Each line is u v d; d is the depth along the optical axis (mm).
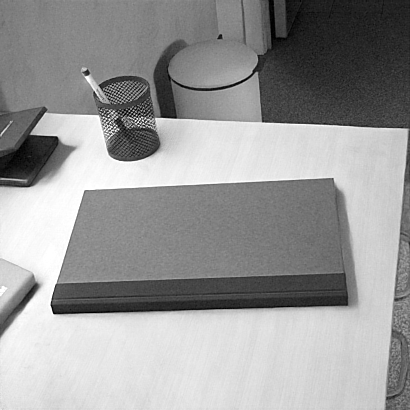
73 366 813
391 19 2928
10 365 824
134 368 802
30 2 1443
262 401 752
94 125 1188
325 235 905
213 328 833
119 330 846
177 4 2312
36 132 1190
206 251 906
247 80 2034
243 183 1002
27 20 1437
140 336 836
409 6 2997
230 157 1080
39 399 784
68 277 898
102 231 957
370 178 1008
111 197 1010
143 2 2029
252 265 879
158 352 815
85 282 887
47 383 799
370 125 2386
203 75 2003
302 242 900
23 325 869
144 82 1086
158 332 838
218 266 884
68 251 934
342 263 865
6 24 1365
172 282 871
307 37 2889
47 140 1141
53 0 1532
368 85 2572
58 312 873
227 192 991
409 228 1996
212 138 1123
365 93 2535
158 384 782
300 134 1106
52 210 1030
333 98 2533
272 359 791
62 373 807
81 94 1694
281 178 1029
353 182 1005
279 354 795
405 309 1781
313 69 2696
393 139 1071
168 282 872
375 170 1020
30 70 1463
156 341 828
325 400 744
